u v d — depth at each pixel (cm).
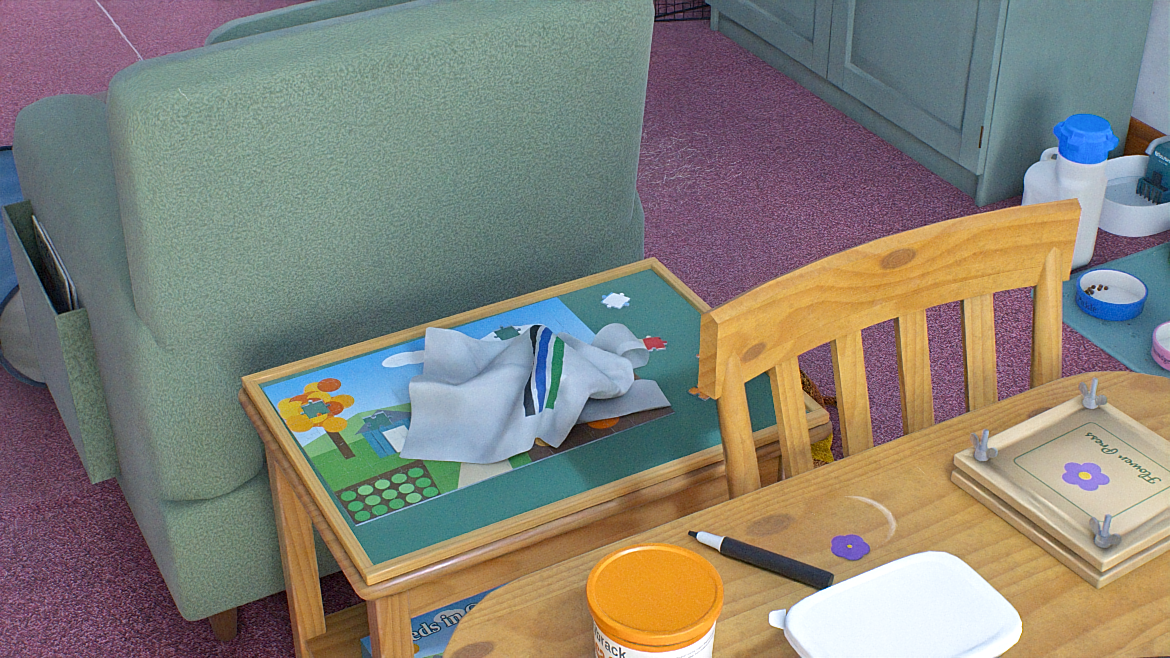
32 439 280.4
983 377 170.1
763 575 141.0
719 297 316.4
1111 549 138.6
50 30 427.3
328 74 191.9
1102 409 155.2
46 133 246.5
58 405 255.0
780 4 388.3
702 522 146.9
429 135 204.3
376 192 205.9
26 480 271.1
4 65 409.2
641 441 186.7
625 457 184.3
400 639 175.9
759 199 348.7
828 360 298.3
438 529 174.2
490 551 172.9
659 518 188.0
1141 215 330.6
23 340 301.6
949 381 292.5
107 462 241.2
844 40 368.9
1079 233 317.0
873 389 290.7
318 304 213.1
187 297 201.8
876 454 155.0
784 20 389.9
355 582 168.7
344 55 192.3
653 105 387.1
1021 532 145.1
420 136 203.7
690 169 360.2
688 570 129.3
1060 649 133.2
